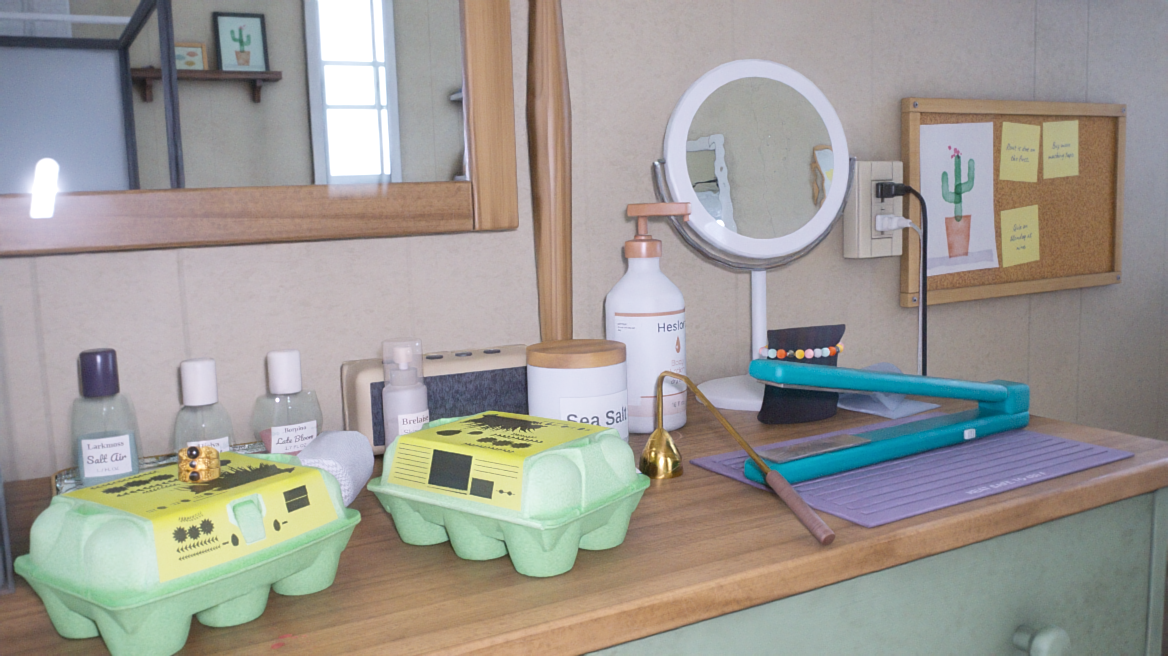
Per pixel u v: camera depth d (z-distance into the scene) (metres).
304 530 0.521
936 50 1.267
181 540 0.468
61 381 0.825
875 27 1.214
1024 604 0.708
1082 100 1.415
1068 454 0.758
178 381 0.869
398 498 0.604
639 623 0.523
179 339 0.866
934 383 0.769
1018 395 0.826
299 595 0.543
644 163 1.075
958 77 1.290
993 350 1.373
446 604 0.525
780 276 1.180
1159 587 0.787
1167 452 0.764
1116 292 1.495
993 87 1.323
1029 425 0.865
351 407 0.836
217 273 0.876
